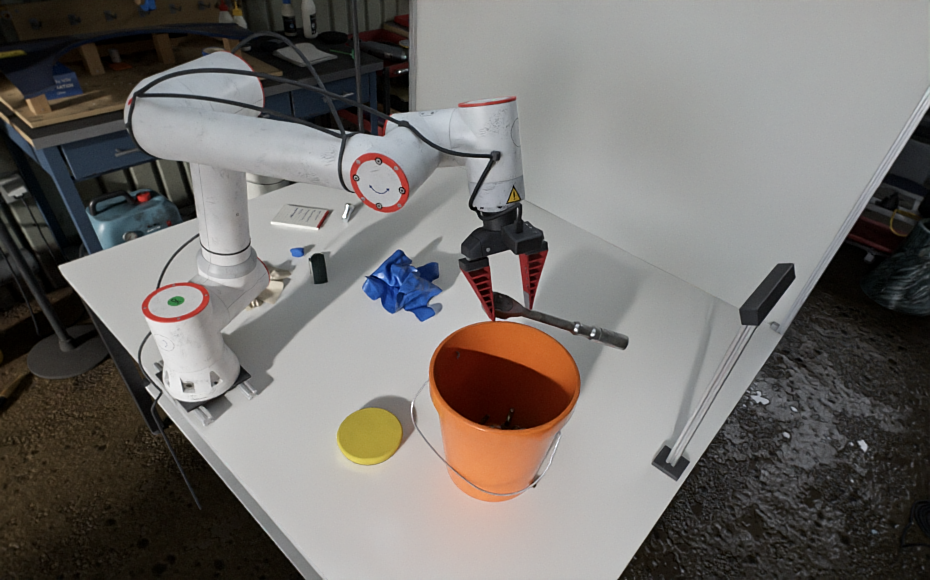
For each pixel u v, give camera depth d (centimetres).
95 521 165.5
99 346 214.8
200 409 111.8
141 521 166.9
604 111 157.6
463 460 94.8
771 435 215.9
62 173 171.8
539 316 87.1
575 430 118.8
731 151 139.0
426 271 148.7
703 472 199.7
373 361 128.5
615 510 105.2
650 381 132.1
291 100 220.2
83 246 221.8
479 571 94.0
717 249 153.6
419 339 135.6
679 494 191.9
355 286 148.7
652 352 140.0
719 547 178.3
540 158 180.7
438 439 113.7
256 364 124.5
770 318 152.3
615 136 158.8
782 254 142.1
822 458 209.8
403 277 142.1
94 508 168.5
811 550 180.5
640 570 170.1
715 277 157.9
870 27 110.0
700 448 118.3
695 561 173.9
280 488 102.1
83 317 229.0
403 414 117.7
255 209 172.8
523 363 106.3
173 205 236.2
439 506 102.4
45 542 159.5
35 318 225.9
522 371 107.4
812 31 116.6
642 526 103.2
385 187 66.9
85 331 219.9
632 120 153.1
